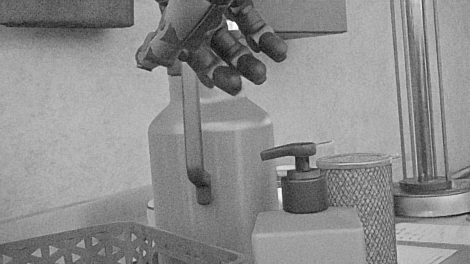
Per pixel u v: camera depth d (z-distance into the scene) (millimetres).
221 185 632
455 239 922
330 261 484
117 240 622
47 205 929
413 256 856
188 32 399
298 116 1445
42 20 843
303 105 1462
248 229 642
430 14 2051
